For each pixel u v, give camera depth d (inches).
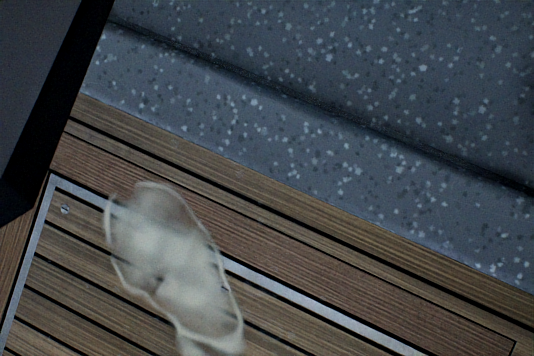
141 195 51.10
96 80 9.47
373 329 47.15
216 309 50.09
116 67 9.38
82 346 53.19
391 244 46.48
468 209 8.28
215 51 9.64
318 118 8.71
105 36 9.40
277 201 48.39
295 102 8.79
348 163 8.63
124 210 51.53
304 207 47.90
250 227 49.03
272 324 49.04
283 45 9.38
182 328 50.86
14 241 54.21
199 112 9.11
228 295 49.78
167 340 51.27
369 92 9.11
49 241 53.39
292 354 48.79
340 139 8.64
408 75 8.97
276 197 48.39
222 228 49.59
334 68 9.22
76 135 52.21
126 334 52.13
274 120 8.85
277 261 48.66
